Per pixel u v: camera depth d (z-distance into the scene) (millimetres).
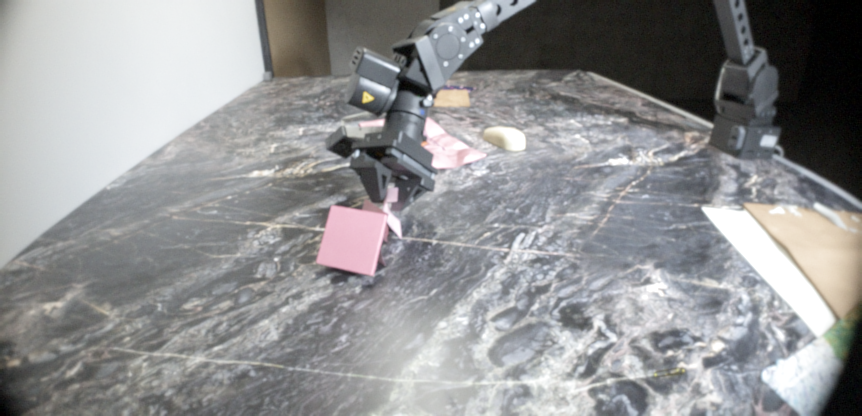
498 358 339
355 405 300
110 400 294
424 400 304
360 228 444
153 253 489
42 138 534
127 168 744
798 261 428
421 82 497
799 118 4015
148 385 311
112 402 293
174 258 479
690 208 568
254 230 538
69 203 588
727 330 351
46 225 538
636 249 479
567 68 4426
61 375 311
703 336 347
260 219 565
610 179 665
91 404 289
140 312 391
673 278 426
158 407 292
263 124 1001
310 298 413
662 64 4428
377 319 385
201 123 1029
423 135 535
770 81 676
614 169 703
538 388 310
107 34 679
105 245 505
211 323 380
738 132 721
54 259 473
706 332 351
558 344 351
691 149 792
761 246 470
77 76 606
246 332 370
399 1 3774
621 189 630
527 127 936
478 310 393
